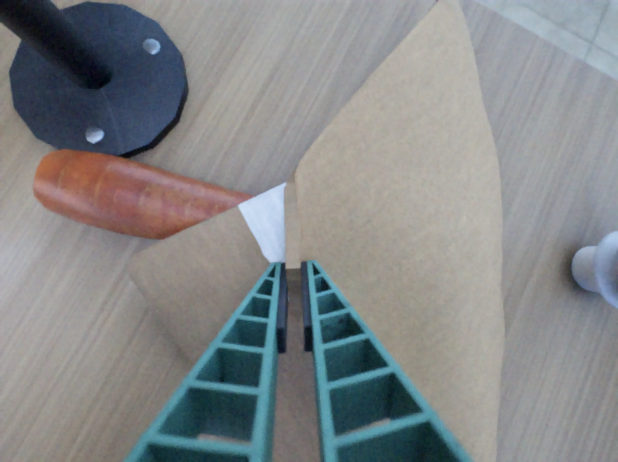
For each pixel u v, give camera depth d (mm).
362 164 93
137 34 126
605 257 122
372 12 144
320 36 140
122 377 119
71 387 117
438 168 94
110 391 118
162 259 101
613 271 119
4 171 122
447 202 94
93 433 117
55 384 117
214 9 137
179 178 109
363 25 143
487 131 107
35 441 114
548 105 148
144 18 128
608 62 1212
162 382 120
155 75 125
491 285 96
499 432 131
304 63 138
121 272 123
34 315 118
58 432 115
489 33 149
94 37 123
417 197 93
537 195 143
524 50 150
